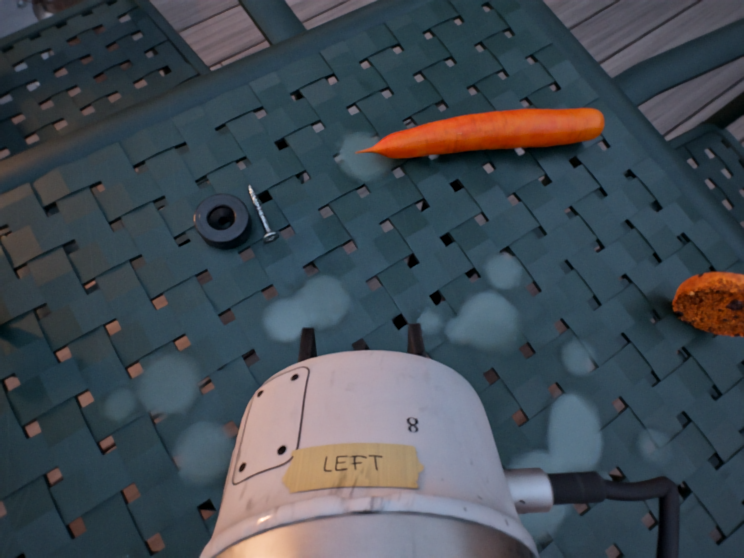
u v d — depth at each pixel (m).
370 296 0.327
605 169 0.378
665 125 1.310
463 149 0.352
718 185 0.751
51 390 0.289
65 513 0.271
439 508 0.081
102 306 0.308
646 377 0.644
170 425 0.290
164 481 0.280
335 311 0.319
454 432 0.111
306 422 0.110
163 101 0.356
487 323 0.327
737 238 0.370
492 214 0.357
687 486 0.312
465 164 0.366
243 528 0.083
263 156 0.352
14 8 1.199
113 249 0.319
